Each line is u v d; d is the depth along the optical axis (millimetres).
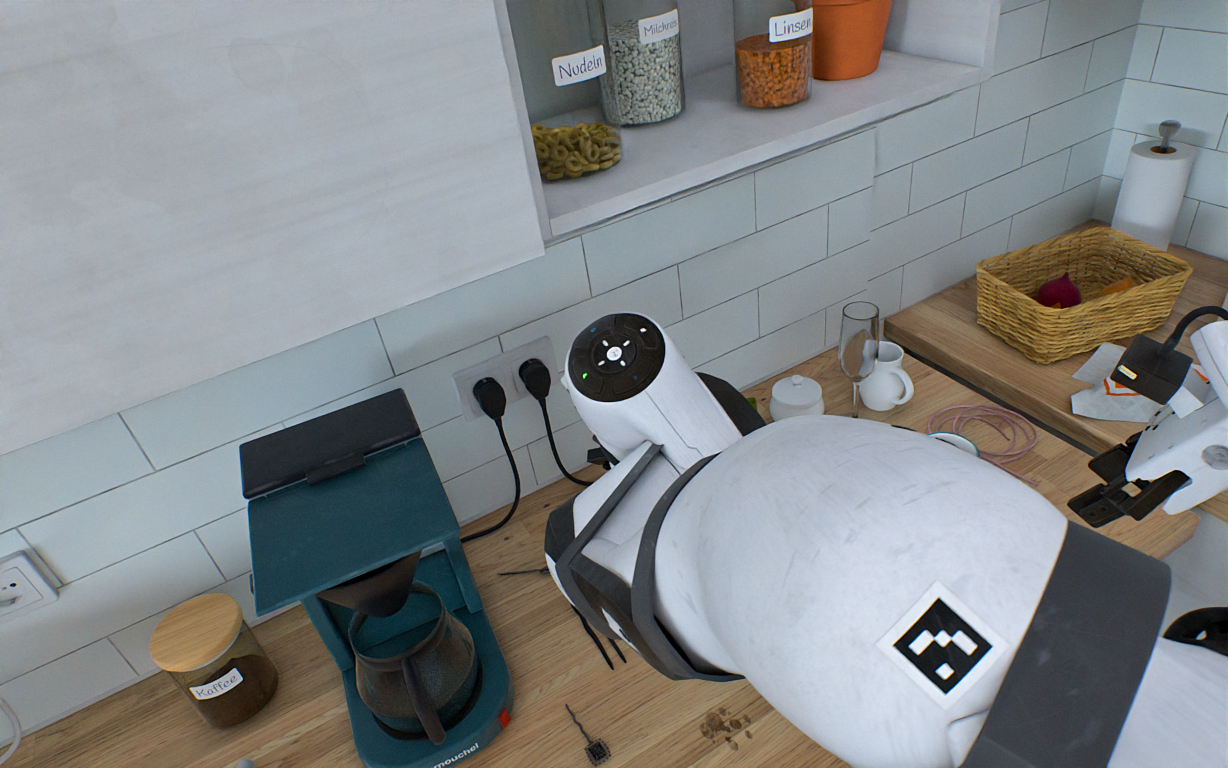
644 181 749
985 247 1563
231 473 979
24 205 485
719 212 1174
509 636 1021
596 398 510
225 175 532
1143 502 597
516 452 1192
